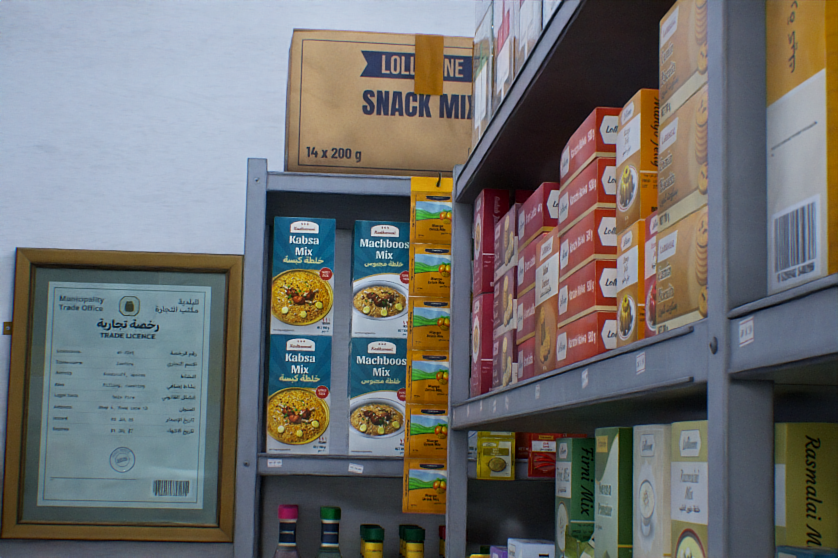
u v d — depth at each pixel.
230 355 2.753
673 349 0.857
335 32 2.510
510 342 1.681
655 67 1.354
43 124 2.796
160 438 2.737
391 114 2.503
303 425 2.414
